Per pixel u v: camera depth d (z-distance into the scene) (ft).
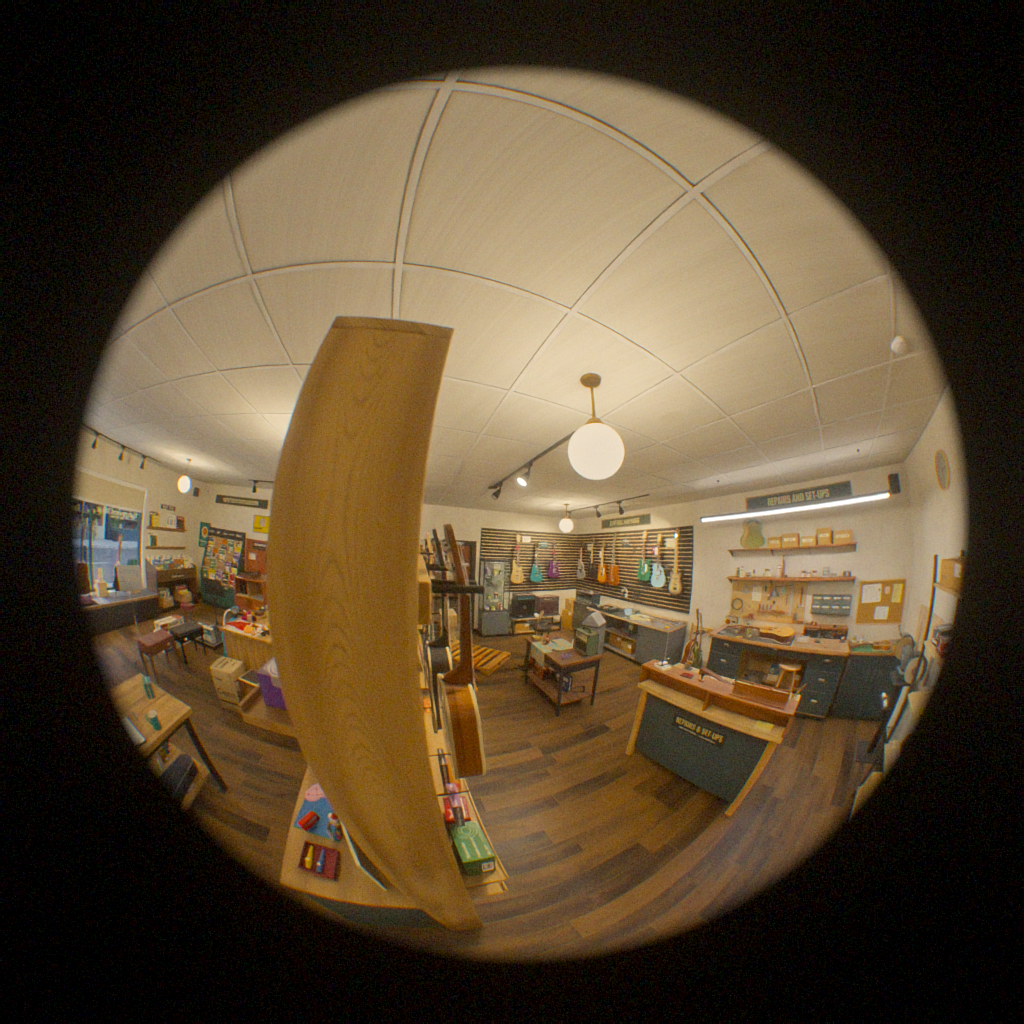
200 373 1.608
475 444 6.750
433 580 1.453
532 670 12.170
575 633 9.774
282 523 0.580
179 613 4.892
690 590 11.648
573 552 22.189
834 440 2.975
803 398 2.407
